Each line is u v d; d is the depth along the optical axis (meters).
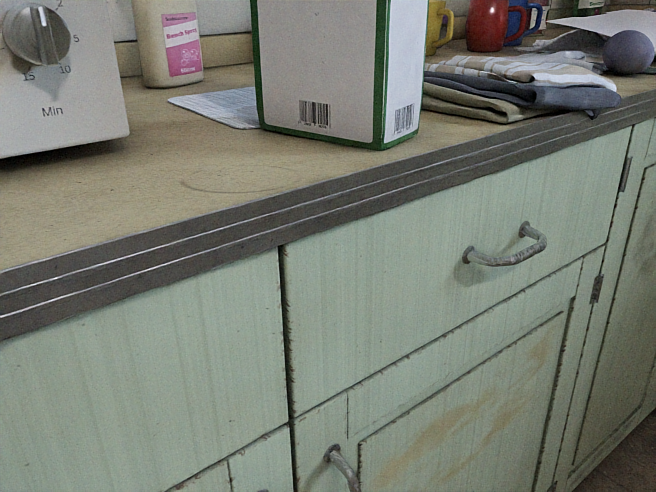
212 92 0.701
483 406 0.690
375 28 0.411
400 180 0.433
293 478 0.499
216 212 0.336
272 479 0.470
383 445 0.570
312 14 0.438
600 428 1.048
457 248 0.532
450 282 0.544
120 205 0.350
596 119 0.605
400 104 0.452
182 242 0.327
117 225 0.320
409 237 0.479
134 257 0.311
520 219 0.590
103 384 0.336
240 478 0.444
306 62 0.458
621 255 0.812
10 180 0.400
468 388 0.648
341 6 0.420
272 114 0.503
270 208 0.361
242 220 0.350
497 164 0.512
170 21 0.716
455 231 0.520
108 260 0.303
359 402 0.514
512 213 0.575
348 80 0.441
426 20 0.452
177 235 0.325
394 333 0.512
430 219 0.489
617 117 0.635
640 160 0.740
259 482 0.461
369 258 0.454
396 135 0.461
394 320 0.506
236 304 0.381
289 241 0.382
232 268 0.369
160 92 0.721
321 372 0.464
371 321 0.484
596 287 0.787
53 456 0.331
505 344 0.680
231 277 0.371
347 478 0.493
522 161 0.537
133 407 0.356
